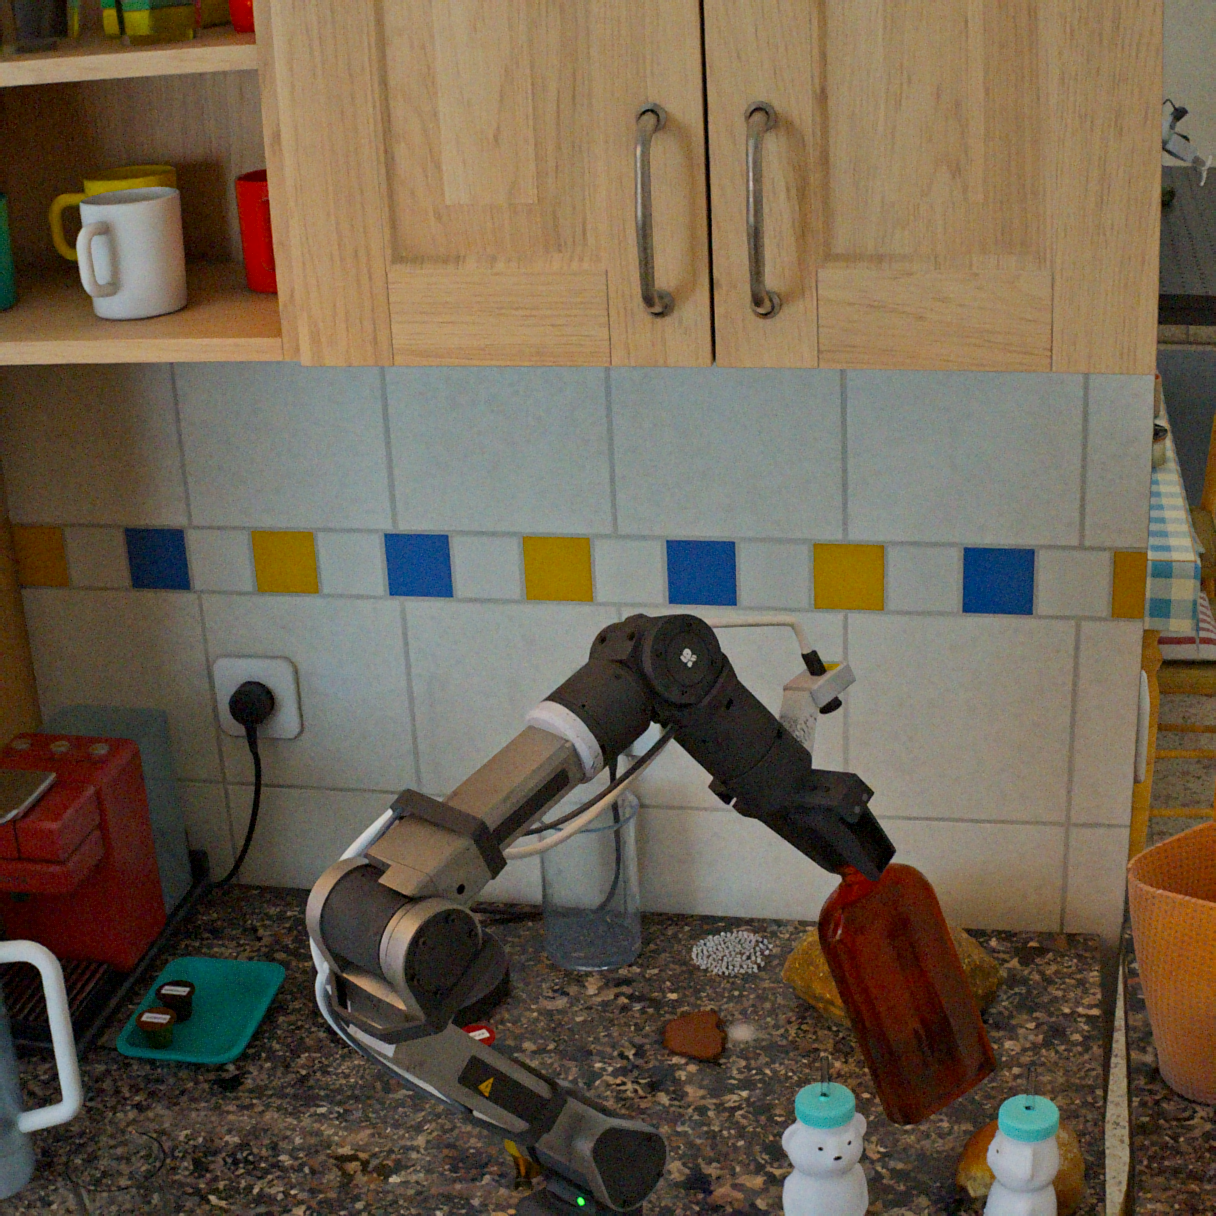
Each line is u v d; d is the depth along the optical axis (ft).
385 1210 4.920
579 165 4.397
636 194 4.228
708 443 5.663
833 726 5.913
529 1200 4.496
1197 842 5.251
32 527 6.217
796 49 4.181
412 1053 3.878
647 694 4.146
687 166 4.325
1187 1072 5.036
